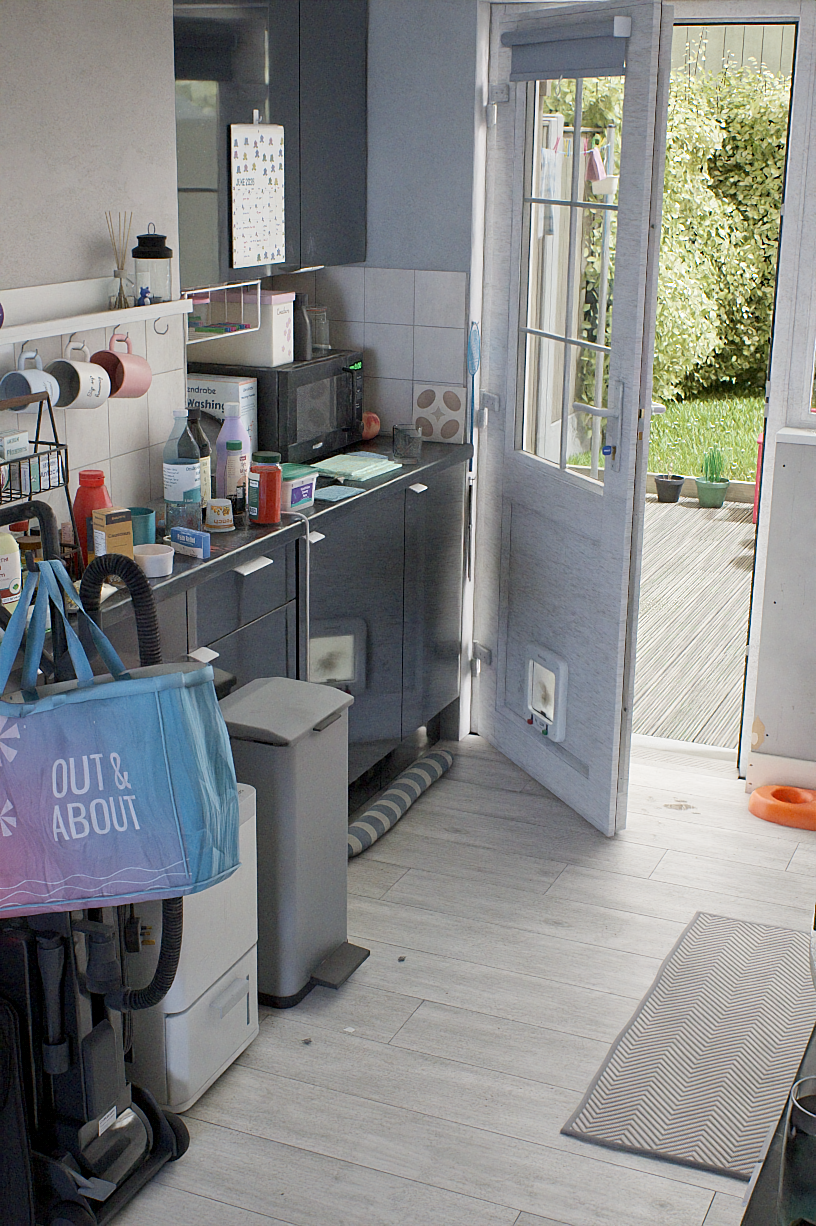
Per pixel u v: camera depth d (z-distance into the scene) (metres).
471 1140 2.936
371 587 4.106
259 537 3.491
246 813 3.040
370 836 4.100
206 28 3.650
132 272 3.450
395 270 4.553
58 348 3.230
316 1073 3.138
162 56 3.449
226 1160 2.868
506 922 3.753
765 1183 1.353
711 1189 2.810
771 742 4.466
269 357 4.122
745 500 8.145
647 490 8.337
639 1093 3.078
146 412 3.557
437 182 4.445
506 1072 3.151
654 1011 3.368
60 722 2.284
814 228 4.165
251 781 3.243
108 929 2.544
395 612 4.272
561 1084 3.114
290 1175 2.830
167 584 3.148
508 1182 2.820
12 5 2.977
